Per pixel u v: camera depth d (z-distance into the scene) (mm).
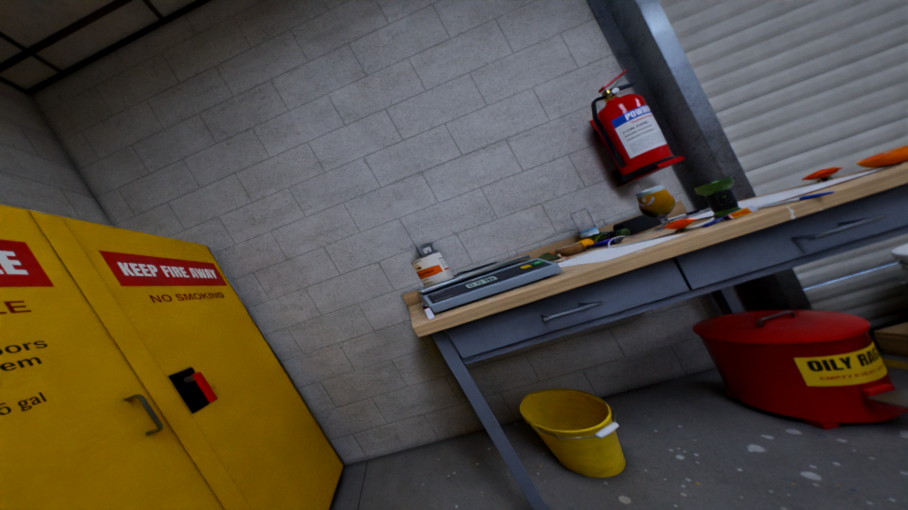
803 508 595
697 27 982
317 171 1186
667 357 1142
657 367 1150
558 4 1037
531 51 1062
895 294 980
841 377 694
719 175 983
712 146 965
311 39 1129
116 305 683
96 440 516
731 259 575
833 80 947
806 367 719
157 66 1198
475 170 1128
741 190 972
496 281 669
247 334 1111
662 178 1070
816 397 730
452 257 1175
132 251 818
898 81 934
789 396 765
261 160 1203
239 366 971
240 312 1148
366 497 1073
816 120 964
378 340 1246
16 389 459
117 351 633
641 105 903
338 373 1281
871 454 650
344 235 1206
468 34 1075
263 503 767
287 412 1078
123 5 1072
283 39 1139
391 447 1298
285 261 1244
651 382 1159
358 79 1130
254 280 1267
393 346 1242
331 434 1319
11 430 431
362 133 1152
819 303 1008
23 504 404
